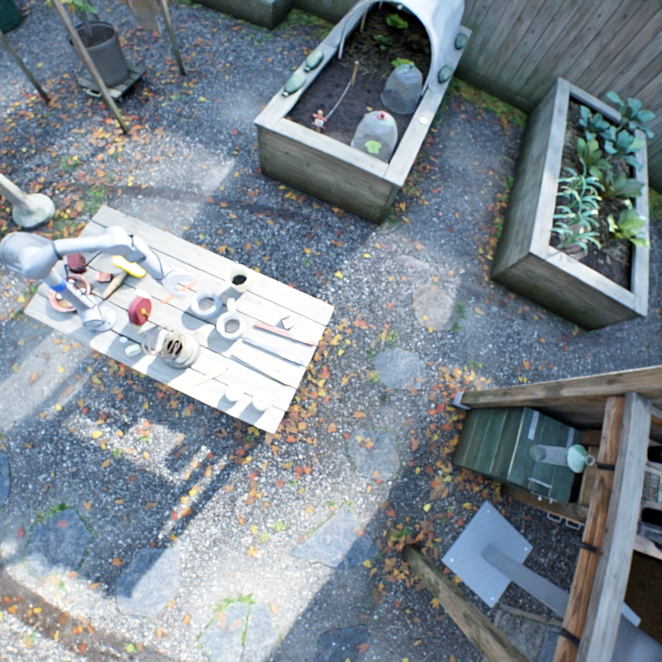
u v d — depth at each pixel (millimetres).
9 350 1787
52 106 2300
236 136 2477
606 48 2353
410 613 1759
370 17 2580
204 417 1886
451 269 2442
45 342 1837
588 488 1482
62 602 1495
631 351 2536
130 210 2158
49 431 1717
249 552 1718
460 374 2224
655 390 874
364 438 1996
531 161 2586
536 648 1789
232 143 2449
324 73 2263
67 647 1434
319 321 1298
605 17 2176
